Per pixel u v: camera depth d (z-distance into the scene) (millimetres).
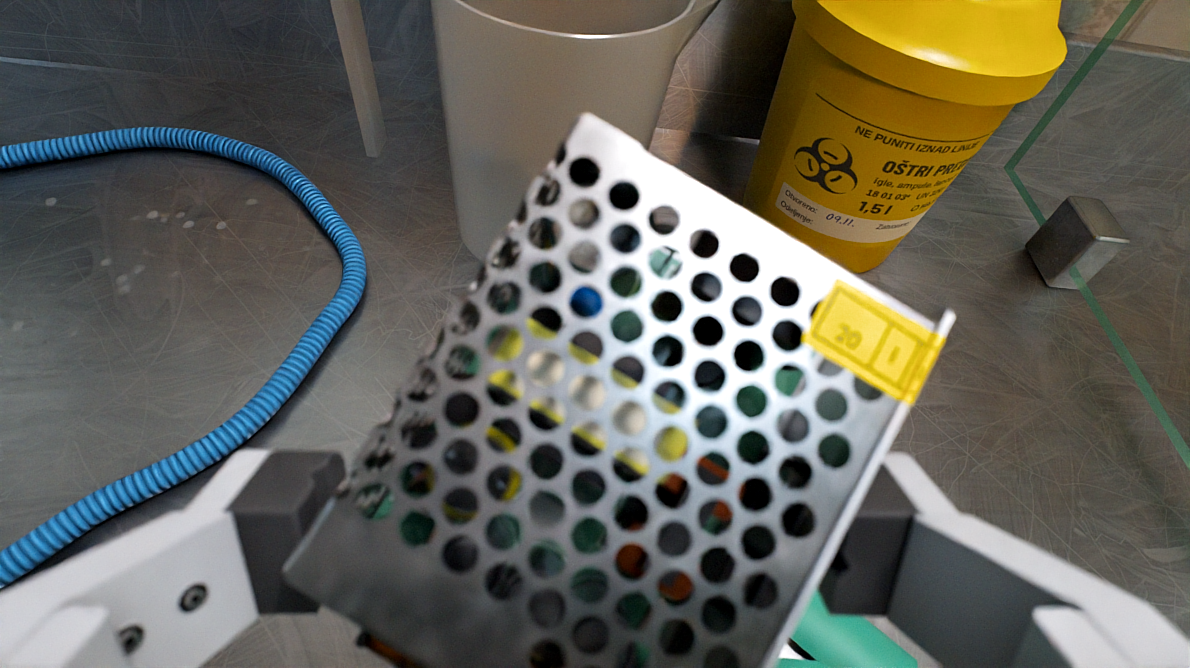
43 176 361
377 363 314
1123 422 351
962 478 316
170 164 380
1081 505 315
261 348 310
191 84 429
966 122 298
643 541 80
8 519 248
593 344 94
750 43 413
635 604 108
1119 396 362
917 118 297
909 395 83
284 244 353
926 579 83
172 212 357
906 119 298
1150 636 63
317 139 410
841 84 304
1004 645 75
